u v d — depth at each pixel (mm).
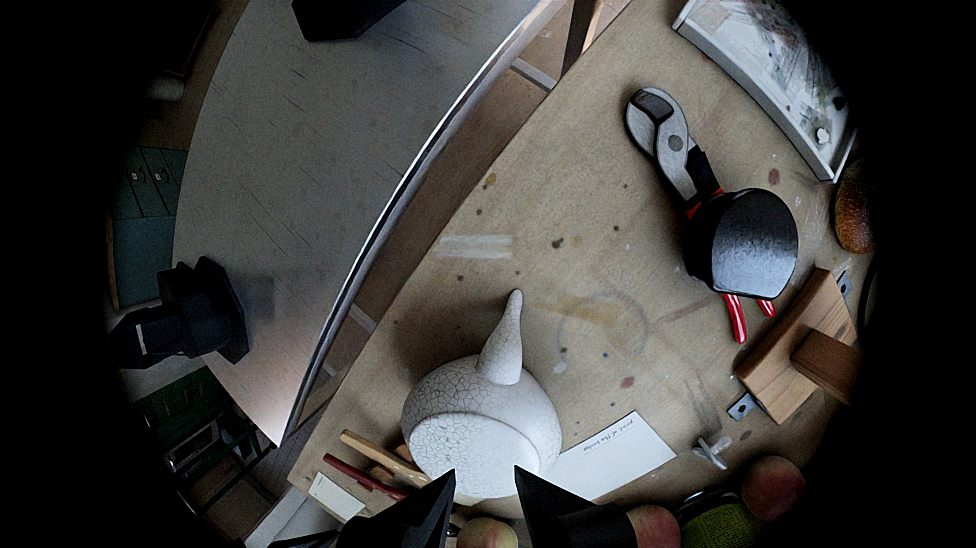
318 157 250
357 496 325
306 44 224
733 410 189
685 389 196
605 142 171
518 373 162
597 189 179
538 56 800
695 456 208
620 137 168
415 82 217
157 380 773
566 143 177
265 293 307
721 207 126
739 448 197
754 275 126
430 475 162
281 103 245
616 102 163
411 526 55
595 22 330
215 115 269
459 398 151
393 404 254
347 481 318
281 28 224
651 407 205
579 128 173
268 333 323
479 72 207
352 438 231
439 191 966
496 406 147
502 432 141
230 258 312
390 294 1092
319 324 295
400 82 219
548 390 218
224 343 333
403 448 247
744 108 142
